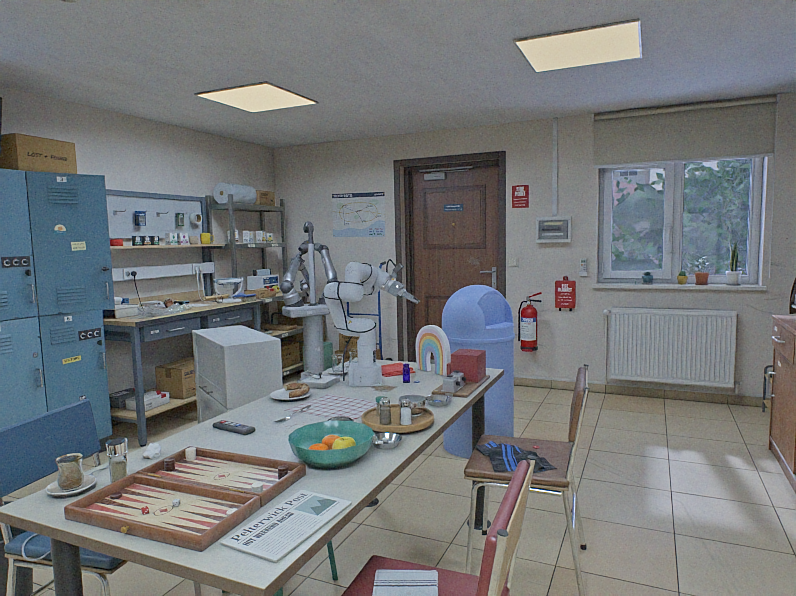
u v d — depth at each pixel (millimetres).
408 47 2929
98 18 2469
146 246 4170
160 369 4234
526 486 1281
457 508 2813
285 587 2200
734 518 2655
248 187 5247
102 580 1589
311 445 1570
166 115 4348
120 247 3965
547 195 4833
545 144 4795
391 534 2578
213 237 4865
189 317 4127
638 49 3001
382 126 4949
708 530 2553
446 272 5496
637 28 2695
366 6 2404
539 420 4135
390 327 5597
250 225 5639
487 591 1035
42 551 1630
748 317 4312
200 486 1357
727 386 4304
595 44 2907
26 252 3173
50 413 1856
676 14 2566
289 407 2096
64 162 3466
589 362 4838
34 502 1360
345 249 5714
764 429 3842
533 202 4889
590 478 3126
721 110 4229
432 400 2130
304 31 2674
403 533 2585
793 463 2922
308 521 1225
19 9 2358
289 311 4609
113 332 3893
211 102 3978
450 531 2593
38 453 1790
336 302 2331
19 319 3146
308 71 3304
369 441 1544
